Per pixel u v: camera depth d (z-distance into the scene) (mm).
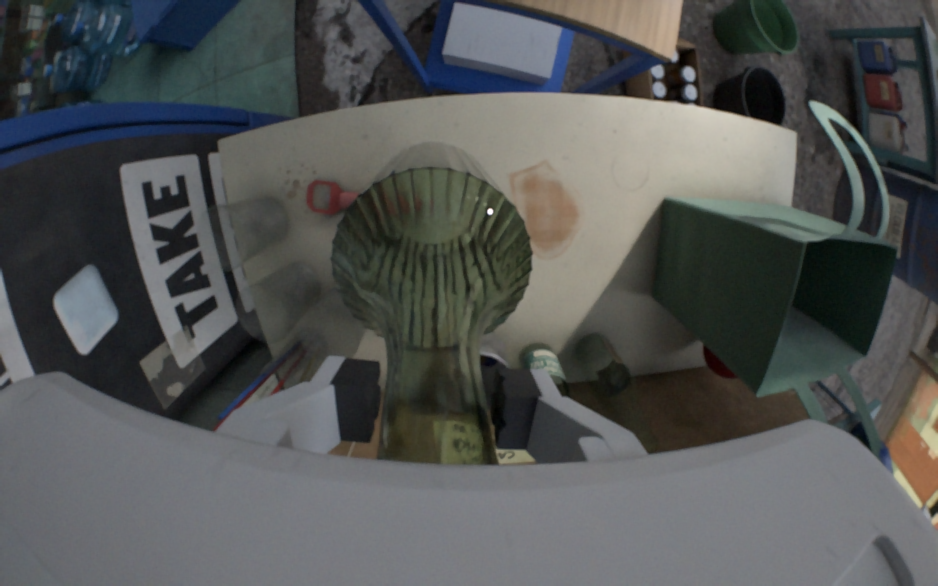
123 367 352
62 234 225
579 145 376
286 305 461
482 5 325
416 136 371
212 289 610
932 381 1621
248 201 395
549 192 400
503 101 356
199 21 735
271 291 451
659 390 474
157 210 442
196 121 520
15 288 127
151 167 412
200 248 572
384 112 358
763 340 235
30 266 159
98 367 296
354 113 357
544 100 355
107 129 283
